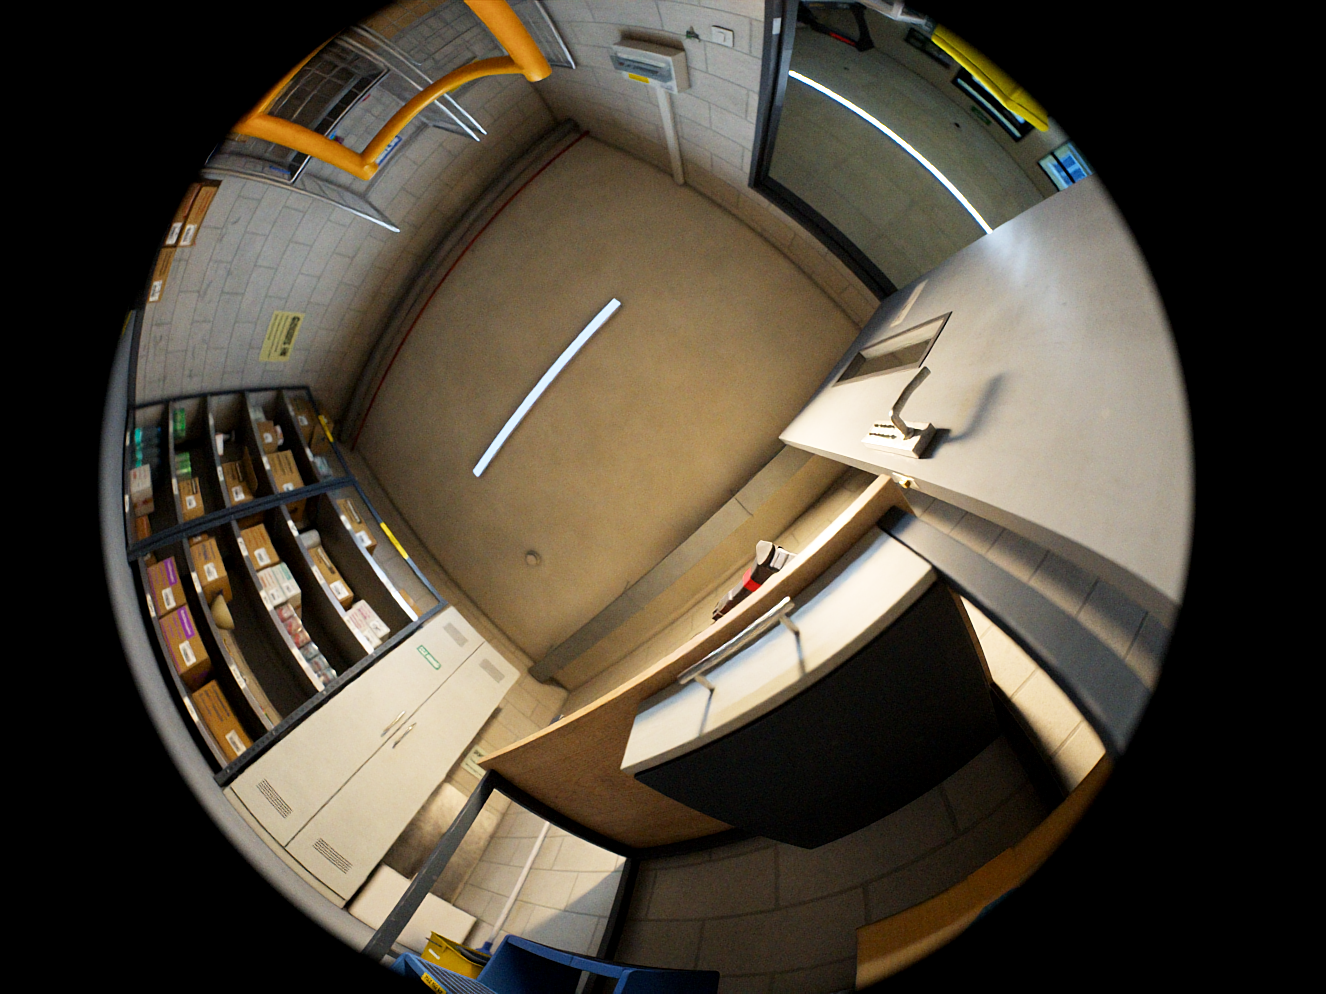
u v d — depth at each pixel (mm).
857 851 302
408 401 2297
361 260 1497
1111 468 86
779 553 769
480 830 1096
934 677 253
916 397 550
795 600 399
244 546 850
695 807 344
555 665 2338
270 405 1522
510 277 1981
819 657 283
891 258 1608
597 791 573
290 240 839
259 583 850
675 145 1262
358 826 470
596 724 516
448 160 1346
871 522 378
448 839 377
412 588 2141
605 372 2010
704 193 1647
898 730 272
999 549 588
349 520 1668
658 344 1927
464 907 500
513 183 1822
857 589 315
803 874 326
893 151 1311
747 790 322
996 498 246
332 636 1278
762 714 295
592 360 2008
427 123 918
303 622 1224
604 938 290
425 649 1460
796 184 1614
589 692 2253
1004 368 304
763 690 307
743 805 331
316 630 1275
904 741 273
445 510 2407
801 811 322
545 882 638
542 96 1256
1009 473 239
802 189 1614
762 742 300
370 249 1490
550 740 551
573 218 1833
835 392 1124
